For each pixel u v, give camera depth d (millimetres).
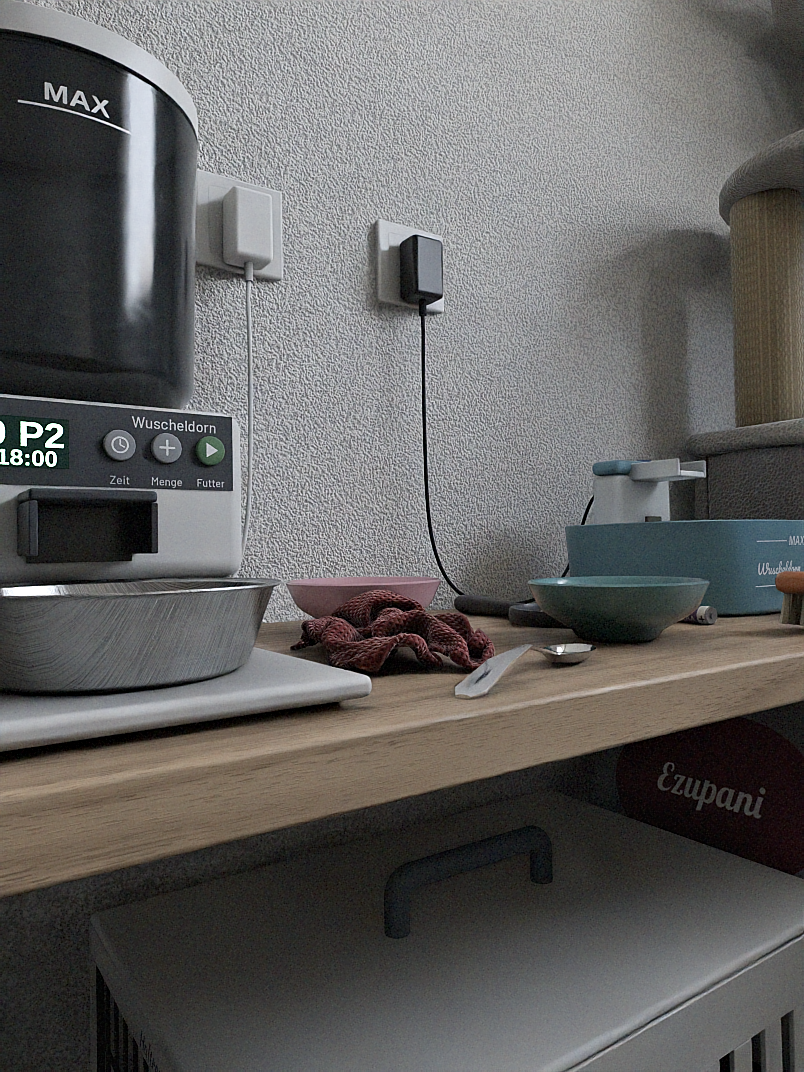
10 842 211
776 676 434
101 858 225
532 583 520
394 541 775
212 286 673
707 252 1100
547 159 918
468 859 553
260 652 389
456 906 562
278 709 293
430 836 698
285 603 704
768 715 714
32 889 215
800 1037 520
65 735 248
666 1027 440
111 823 227
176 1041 413
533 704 326
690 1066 451
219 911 560
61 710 255
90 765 238
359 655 393
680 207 1067
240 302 687
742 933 516
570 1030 417
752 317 959
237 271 679
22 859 213
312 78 736
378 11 783
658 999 443
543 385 903
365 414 760
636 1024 425
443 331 819
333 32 751
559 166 929
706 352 1092
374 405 766
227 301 680
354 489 750
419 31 812
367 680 315
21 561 381
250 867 677
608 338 972
